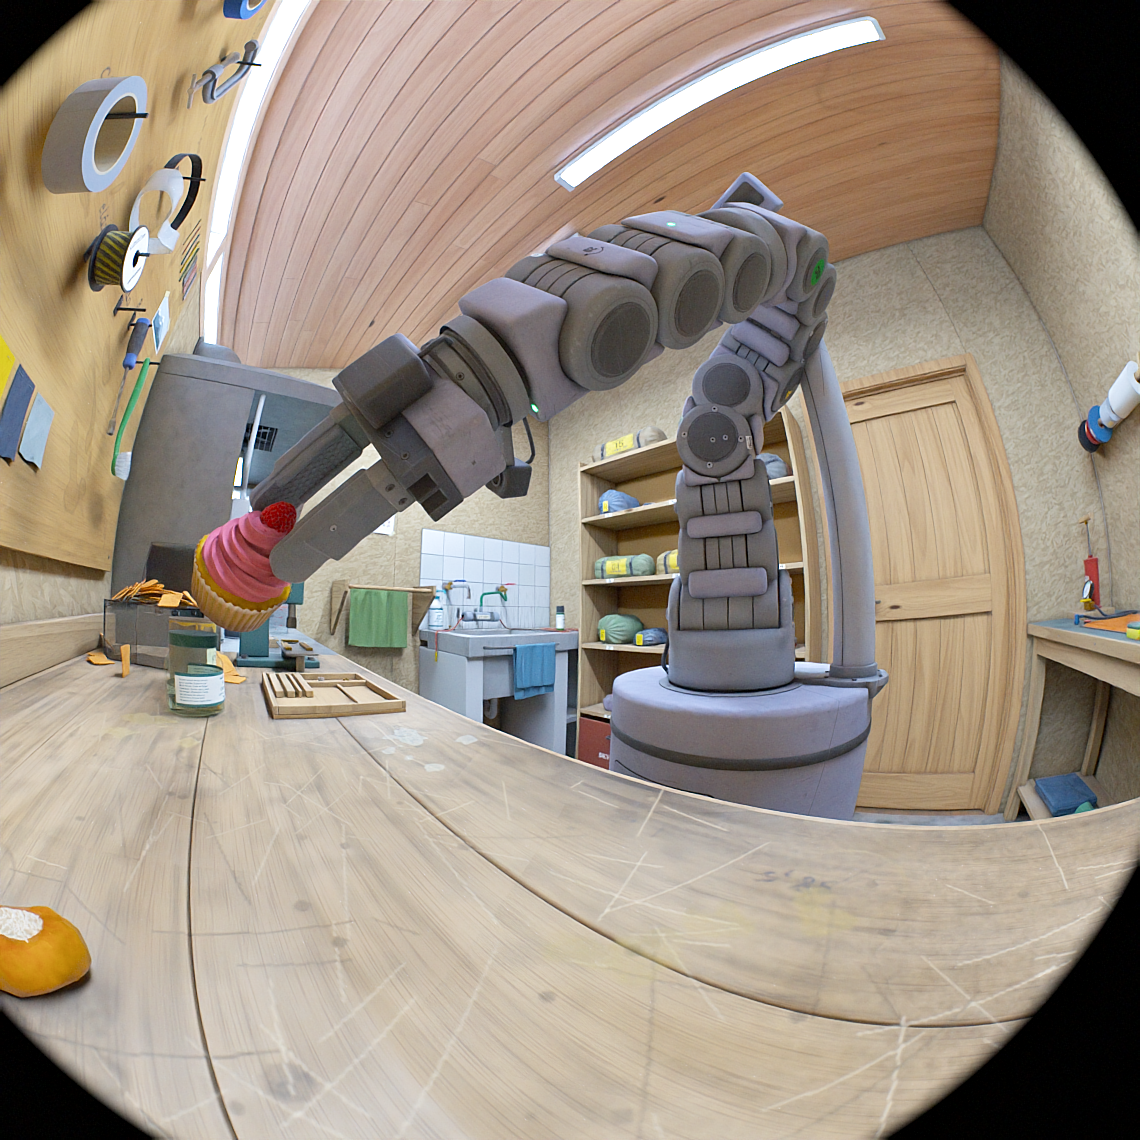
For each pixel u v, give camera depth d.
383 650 2.111
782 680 0.350
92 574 0.483
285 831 0.166
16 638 0.196
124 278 0.230
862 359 1.345
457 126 0.702
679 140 0.777
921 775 0.965
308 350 1.774
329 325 1.616
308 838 0.165
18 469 0.192
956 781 0.806
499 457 0.200
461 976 0.085
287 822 0.176
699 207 1.129
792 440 1.399
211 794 0.180
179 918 0.069
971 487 0.974
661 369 2.346
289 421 1.116
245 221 0.803
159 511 0.689
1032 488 0.668
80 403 0.317
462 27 0.350
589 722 2.065
